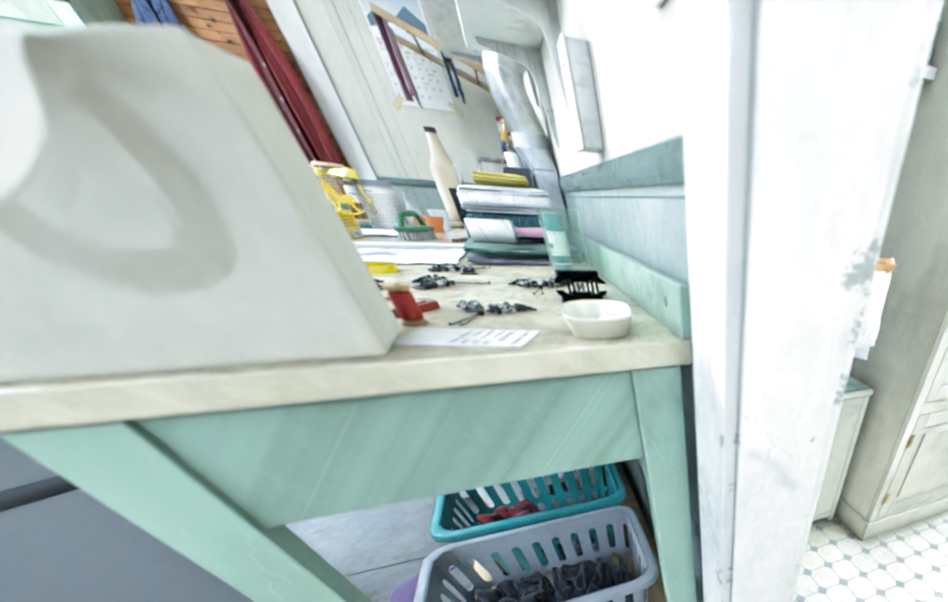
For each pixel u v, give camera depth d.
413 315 0.448
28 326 0.270
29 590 0.641
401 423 0.406
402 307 0.439
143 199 0.266
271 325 0.324
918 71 0.282
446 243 1.081
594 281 0.608
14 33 0.198
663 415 0.528
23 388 0.278
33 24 1.328
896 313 1.103
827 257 0.339
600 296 0.616
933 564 1.453
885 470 1.320
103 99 0.236
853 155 0.295
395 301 0.434
